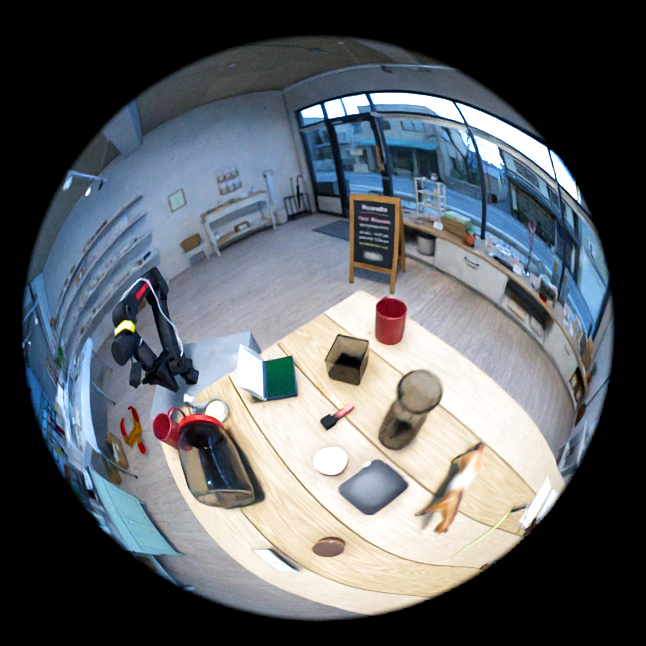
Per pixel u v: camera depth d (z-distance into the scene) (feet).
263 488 1.112
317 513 0.941
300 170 11.067
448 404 1.336
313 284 6.928
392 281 5.836
